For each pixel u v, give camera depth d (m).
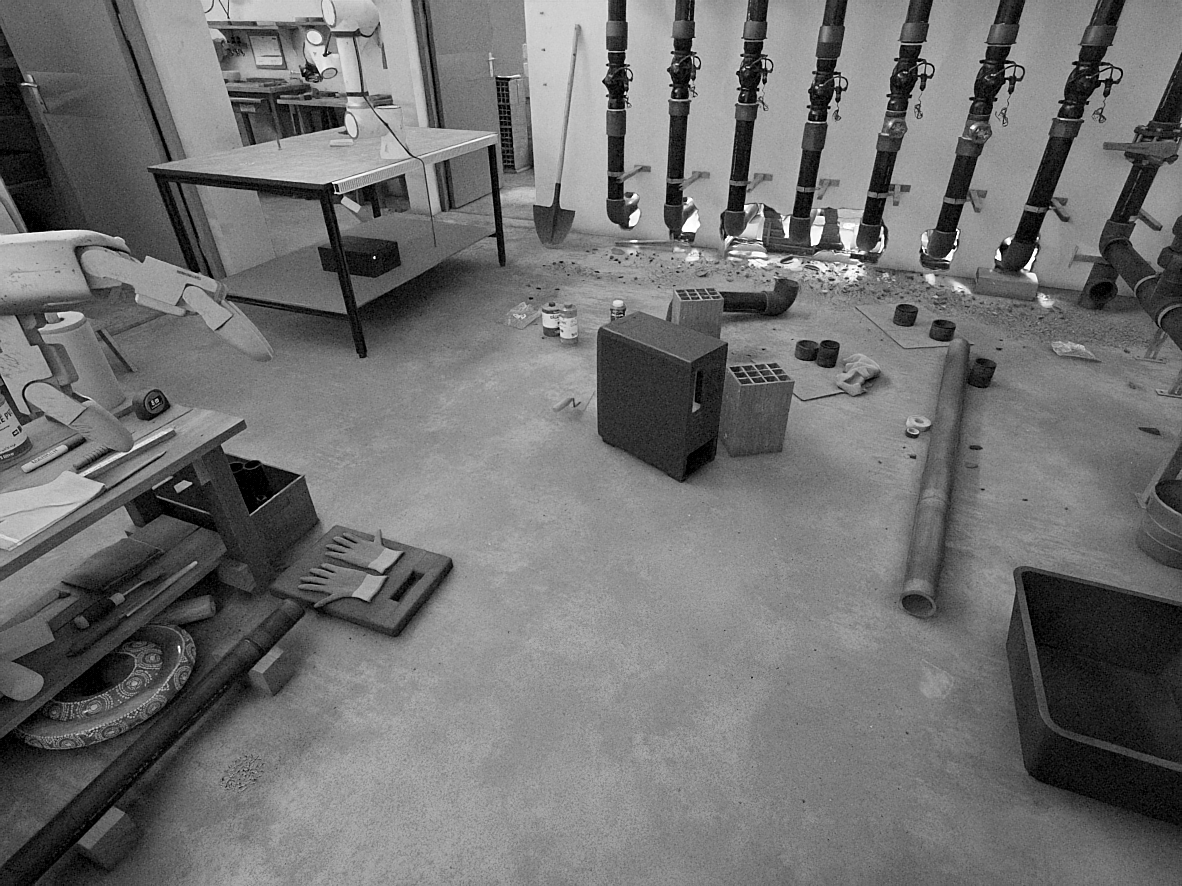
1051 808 1.310
